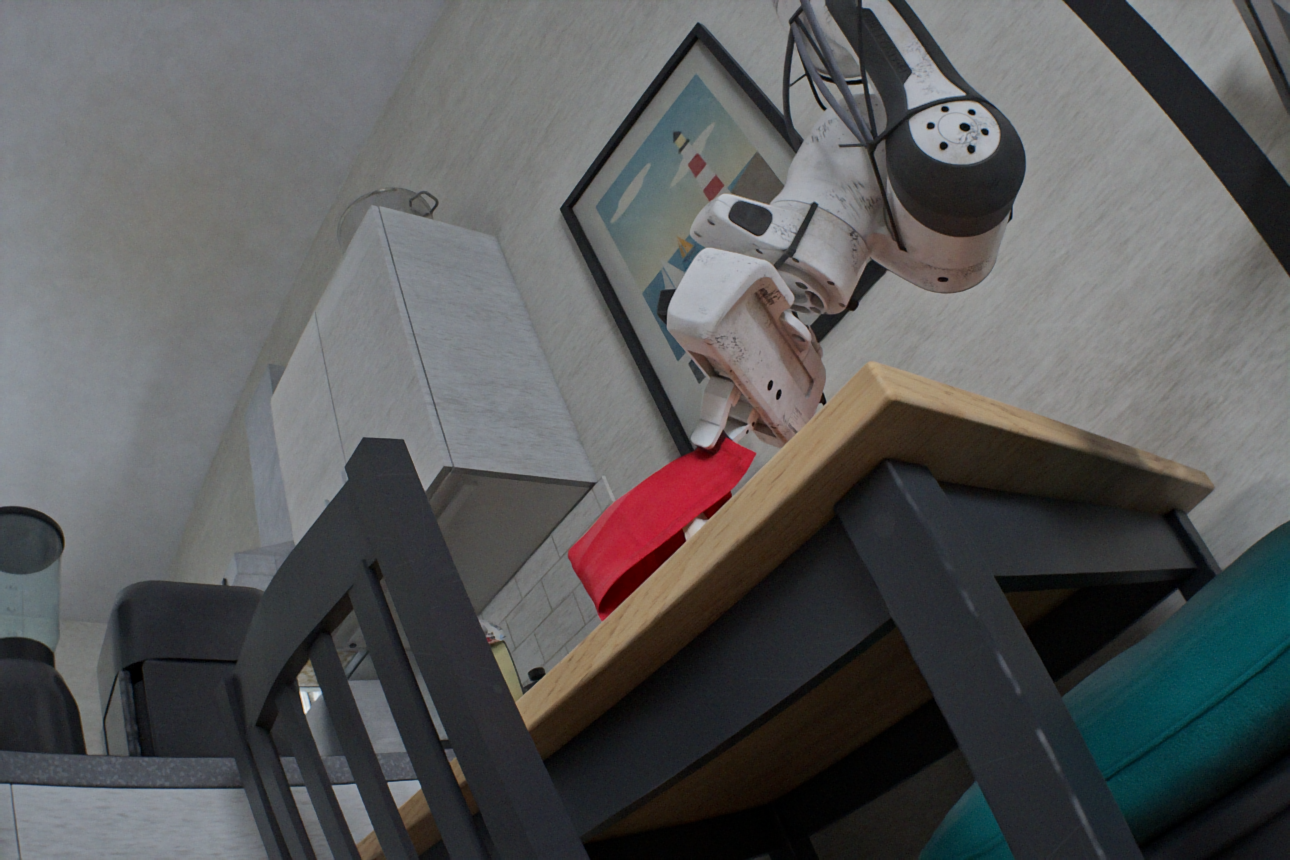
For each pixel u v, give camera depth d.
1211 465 0.925
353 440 1.852
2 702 0.859
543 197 2.038
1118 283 1.042
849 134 0.689
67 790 0.812
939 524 0.474
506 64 2.261
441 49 2.579
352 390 1.886
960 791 1.117
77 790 0.820
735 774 0.985
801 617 0.532
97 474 3.593
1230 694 0.419
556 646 1.791
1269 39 0.321
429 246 1.971
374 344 1.830
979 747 0.419
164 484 3.811
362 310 1.900
